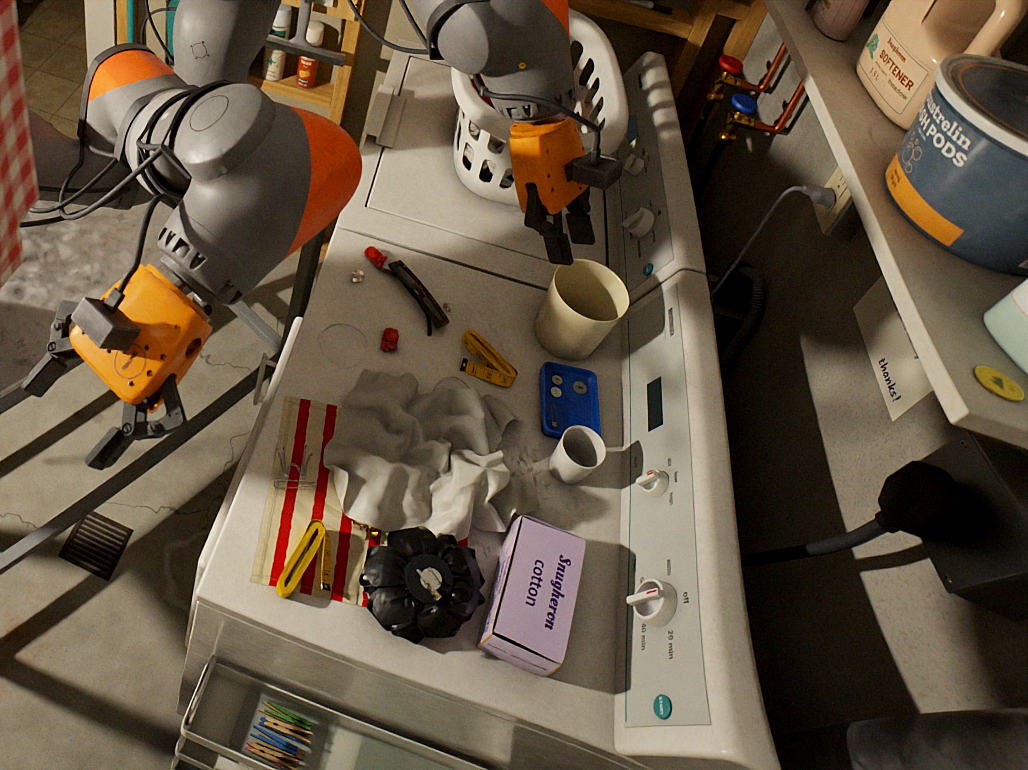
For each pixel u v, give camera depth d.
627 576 0.793
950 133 0.520
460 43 0.797
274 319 2.217
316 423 1.016
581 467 0.883
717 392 0.881
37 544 1.473
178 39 1.282
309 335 1.143
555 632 0.716
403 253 1.282
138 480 1.794
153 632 1.485
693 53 1.559
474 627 0.774
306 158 0.643
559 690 0.705
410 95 1.660
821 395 0.890
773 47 1.372
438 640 0.765
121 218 1.415
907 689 0.631
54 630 1.481
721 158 1.508
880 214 0.573
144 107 0.881
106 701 1.359
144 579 1.586
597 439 0.917
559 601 0.745
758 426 1.025
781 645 0.789
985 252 0.508
